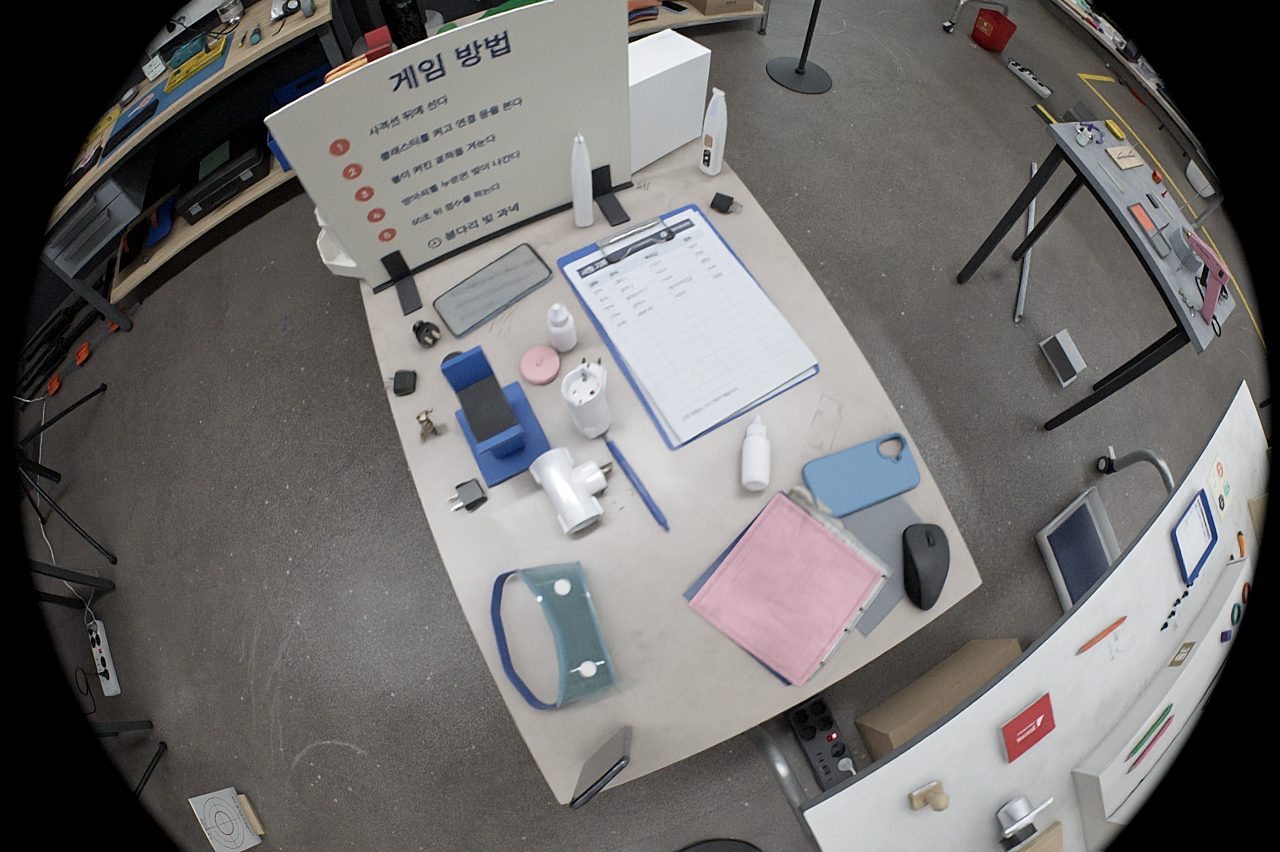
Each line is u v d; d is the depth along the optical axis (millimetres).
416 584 1329
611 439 700
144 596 1261
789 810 1151
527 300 760
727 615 630
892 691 1247
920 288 1616
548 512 671
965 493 1411
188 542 1332
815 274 1619
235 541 1342
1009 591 1320
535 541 660
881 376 1517
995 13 2068
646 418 708
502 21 473
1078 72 2307
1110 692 573
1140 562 638
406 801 1138
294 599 1300
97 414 1463
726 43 2015
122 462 1405
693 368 721
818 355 738
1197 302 796
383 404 1479
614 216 800
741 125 1825
